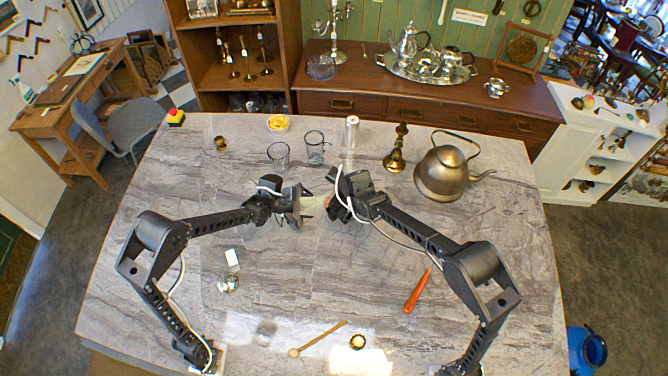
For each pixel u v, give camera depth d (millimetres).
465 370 622
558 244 1908
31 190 1709
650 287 1674
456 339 885
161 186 1178
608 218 2028
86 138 2108
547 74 1675
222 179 1201
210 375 793
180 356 728
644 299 1626
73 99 1560
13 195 1531
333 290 975
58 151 1975
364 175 893
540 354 836
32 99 1530
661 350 1392
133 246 481
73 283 1650
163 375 789
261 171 1225
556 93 1428
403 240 1075
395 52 1419
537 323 897
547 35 1244
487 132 1479
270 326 904
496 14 1314
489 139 1356
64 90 1550
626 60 2506
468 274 465
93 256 1776
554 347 845
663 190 1789
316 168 1236
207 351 717
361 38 1571
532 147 1520
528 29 1254
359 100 1403
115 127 1822
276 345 872
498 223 1115
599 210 2070
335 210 961
